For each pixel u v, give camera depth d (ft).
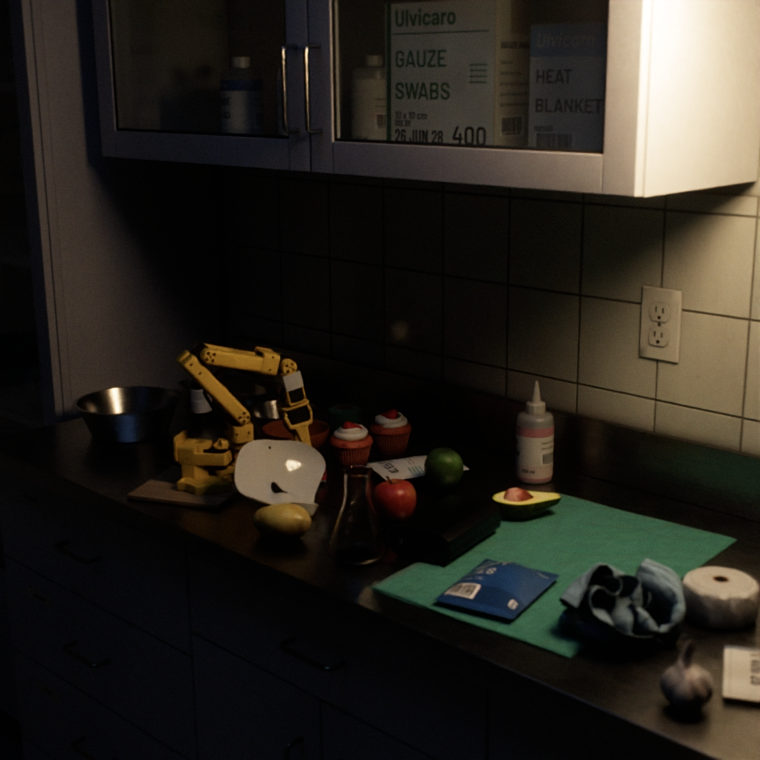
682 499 6.041
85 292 7.696
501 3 5.061
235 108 6.427
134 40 6.954
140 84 6.995
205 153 6.648
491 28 5.122
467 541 5.343
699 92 4.970
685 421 6.002
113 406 7.461
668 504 6.014
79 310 7.687
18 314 7.840
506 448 6.813
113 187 7.714
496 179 5.231
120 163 7.722
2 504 7.234
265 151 6.285
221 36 6.395
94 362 7.838
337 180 7.449
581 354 6.380
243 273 8.292
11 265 7.781
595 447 6.366
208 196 8.289
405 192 7.059
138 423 6.986
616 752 4.184
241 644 5.704
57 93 7.307
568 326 6.405
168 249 8.118
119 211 7.779
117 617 6.509
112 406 7.458
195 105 6.666
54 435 7.238
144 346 8.110
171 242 8.126
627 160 4.746
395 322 7.328
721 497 5.879
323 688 5.313
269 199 7.947
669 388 6.031
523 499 5.753
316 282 7.771
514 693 4.363
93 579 6.610
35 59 7.169
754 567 5.242
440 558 5.243
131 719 6.608
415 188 7.009
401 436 6.786
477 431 6.947
